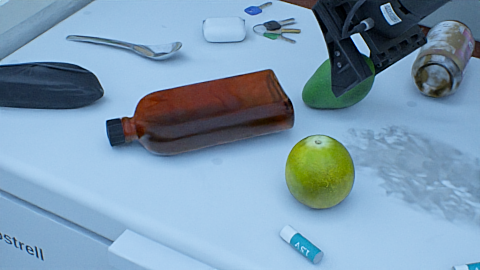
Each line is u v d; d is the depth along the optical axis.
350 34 0.849
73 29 1.140
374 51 0.874
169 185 0.878
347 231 0.830
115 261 0.830
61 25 1.148
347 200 0.868
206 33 1.110
